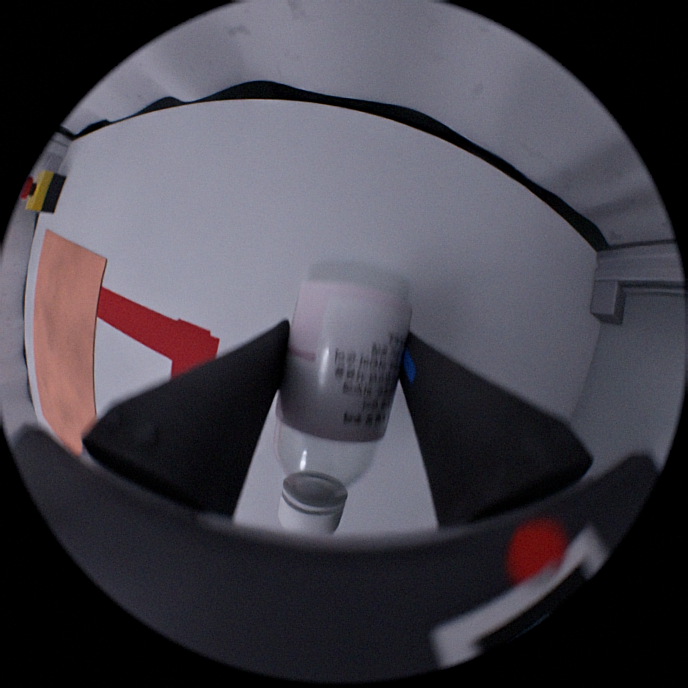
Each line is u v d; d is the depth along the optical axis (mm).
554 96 52
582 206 139
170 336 178
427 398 57
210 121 148
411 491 197
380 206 162
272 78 135
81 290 170
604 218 131
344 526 205
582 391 508
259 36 75
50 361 186
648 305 270
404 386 79
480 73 73
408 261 168
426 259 167
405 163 156
